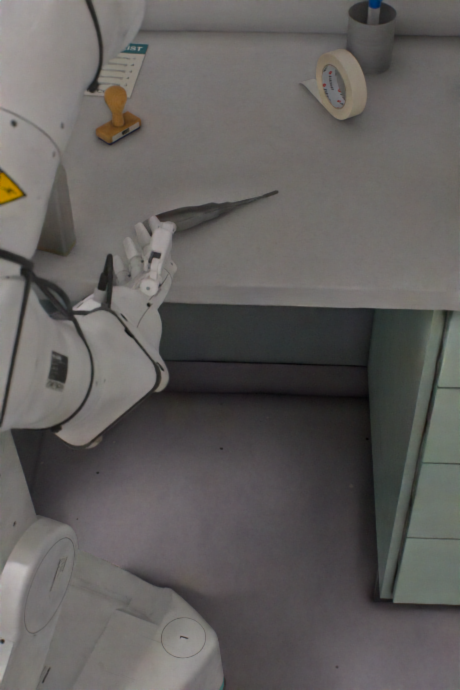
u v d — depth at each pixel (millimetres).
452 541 1720
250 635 1962
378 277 1304
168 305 2177
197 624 1562
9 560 1280
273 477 2206
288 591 2024
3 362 584
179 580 2042
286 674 1908
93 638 1632
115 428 2298
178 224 1344
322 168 1452
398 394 1716
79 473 2217
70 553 1377
